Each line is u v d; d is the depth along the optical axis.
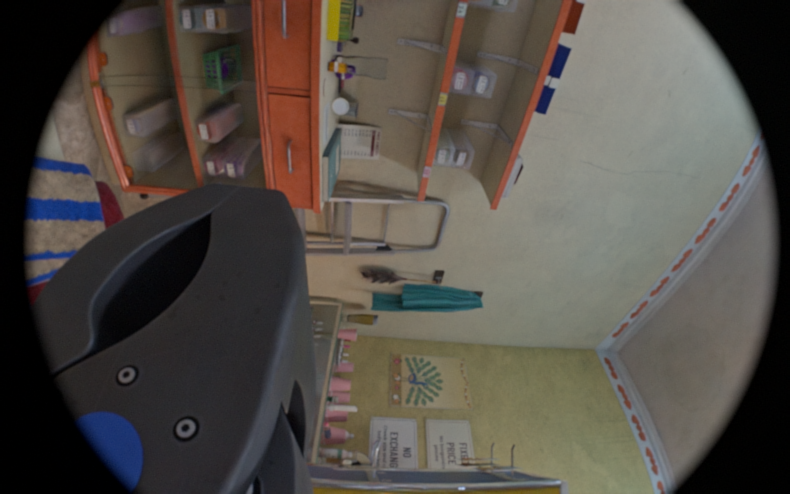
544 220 1.837
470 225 1.858
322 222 1.840
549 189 1.705
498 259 2.032
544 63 1.057
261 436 0.054
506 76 1.342
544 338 2.609
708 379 1.773
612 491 1.794
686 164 1.589
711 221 1.822
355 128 1.468
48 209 0.242
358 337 2.538
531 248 1.974
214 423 0.051
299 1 0.806
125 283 0.074
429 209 1.785
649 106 1.401
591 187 1.694
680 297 2.117
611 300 2.310
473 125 1.438
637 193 1.715
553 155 1.578
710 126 1.442
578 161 1.597
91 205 0.287
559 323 2.478
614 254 2.011
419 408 2.150
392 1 1.161
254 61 0.906
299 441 0.107
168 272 0.090
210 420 0.051
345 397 1.968
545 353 2.649
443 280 2.154
